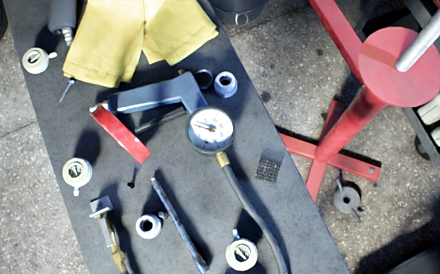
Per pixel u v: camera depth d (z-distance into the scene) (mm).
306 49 1453
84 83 600
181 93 564
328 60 1437
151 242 531
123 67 595
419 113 1205
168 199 539
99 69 600
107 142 572
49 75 607
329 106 1389
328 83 1412
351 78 1413
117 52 606
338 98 1395
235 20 1400
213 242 527
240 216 535
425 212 1273
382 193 1298
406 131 1351
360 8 1490
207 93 585
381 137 1349
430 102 1133
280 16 1495
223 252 523
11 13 643
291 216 532
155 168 559
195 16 613
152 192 550
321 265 512
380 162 1326
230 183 535
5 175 1378
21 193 1357
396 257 1239
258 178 539
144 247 530
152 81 595
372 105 788
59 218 1327
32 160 1388
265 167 546
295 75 1426
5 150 1404
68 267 1282
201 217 537
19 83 1474
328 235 522
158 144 568
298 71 1430
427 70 664
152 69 600
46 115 589
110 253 530
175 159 561
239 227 531
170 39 608
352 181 1314
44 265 1287
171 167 558
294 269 513
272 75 1431
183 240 521
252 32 1482
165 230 535
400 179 1307
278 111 1393
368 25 1318
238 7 1358
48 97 597
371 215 1280
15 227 1326
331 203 1298
